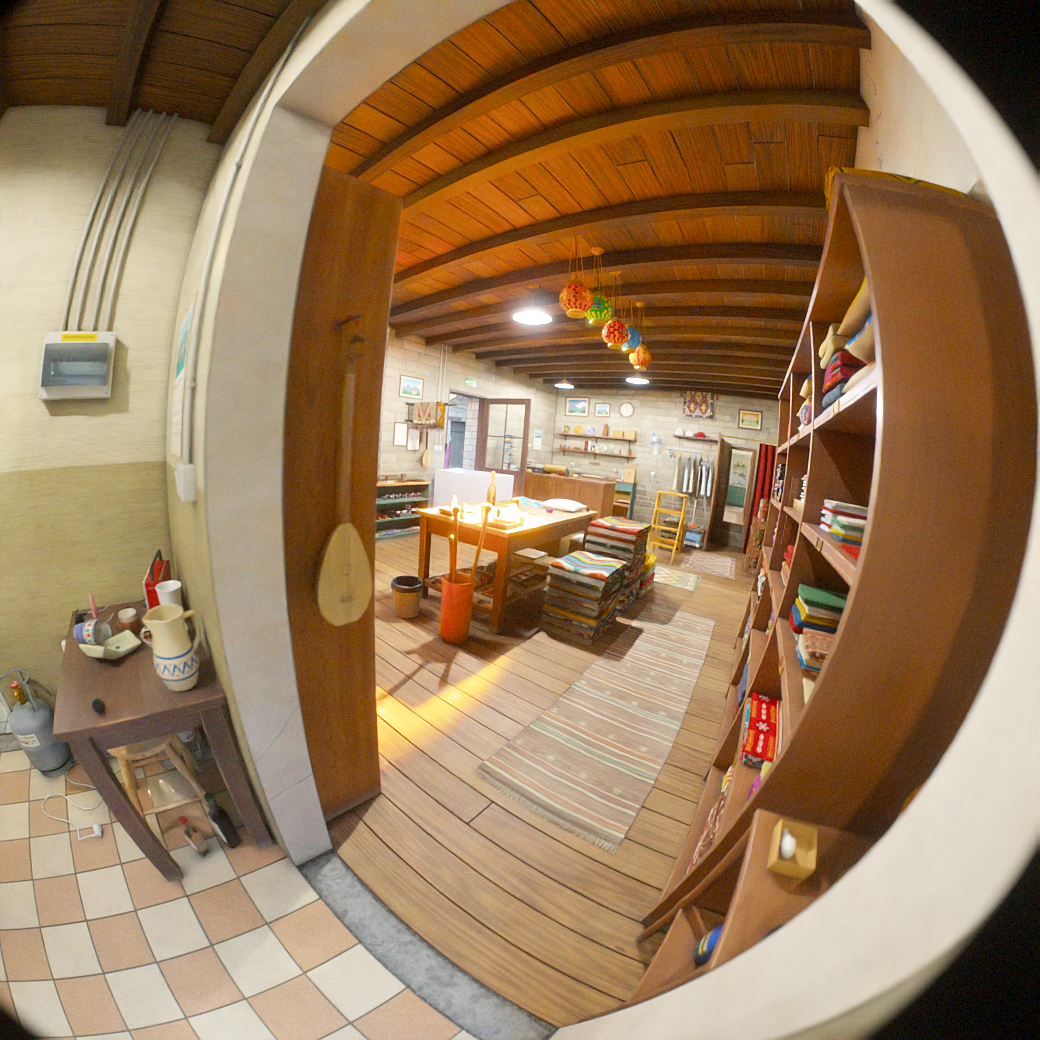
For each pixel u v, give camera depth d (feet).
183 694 2.240
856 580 1.252
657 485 21.931
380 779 3.900
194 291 2.522
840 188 0.859
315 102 1.426
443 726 5.401
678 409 20.415
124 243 2.744
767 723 2.829
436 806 3.804
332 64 1.092
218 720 2.400
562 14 1.389
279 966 1.375
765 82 1.277
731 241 5.099
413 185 5.312
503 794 4.039
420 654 7.551
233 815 3.059
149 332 3.478
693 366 14.833
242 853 2.576
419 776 4.305
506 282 9.196
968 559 0.681
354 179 2.330
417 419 16.222
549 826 3.472
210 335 1.750
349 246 2.511
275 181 1.636
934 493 0.865
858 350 1.593
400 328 15.094
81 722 1.538
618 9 1.122
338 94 1.382
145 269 3.151
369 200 2.496
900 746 0.849
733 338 9.624
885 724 0.975
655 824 3.259
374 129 3.695
